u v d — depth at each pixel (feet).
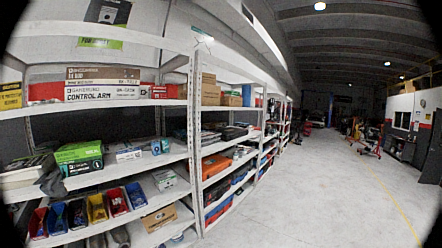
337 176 6.681
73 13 0.974
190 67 2.209
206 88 3.282
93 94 1.259
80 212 1.115
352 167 7.481
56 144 1.228
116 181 2.363
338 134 22.178
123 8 2.021
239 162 4.540
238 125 7.066
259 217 4.407
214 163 3.827
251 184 6.616
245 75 3.850
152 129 3.821
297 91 25.963
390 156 7.658
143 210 1.785
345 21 8.694
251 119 9.554
